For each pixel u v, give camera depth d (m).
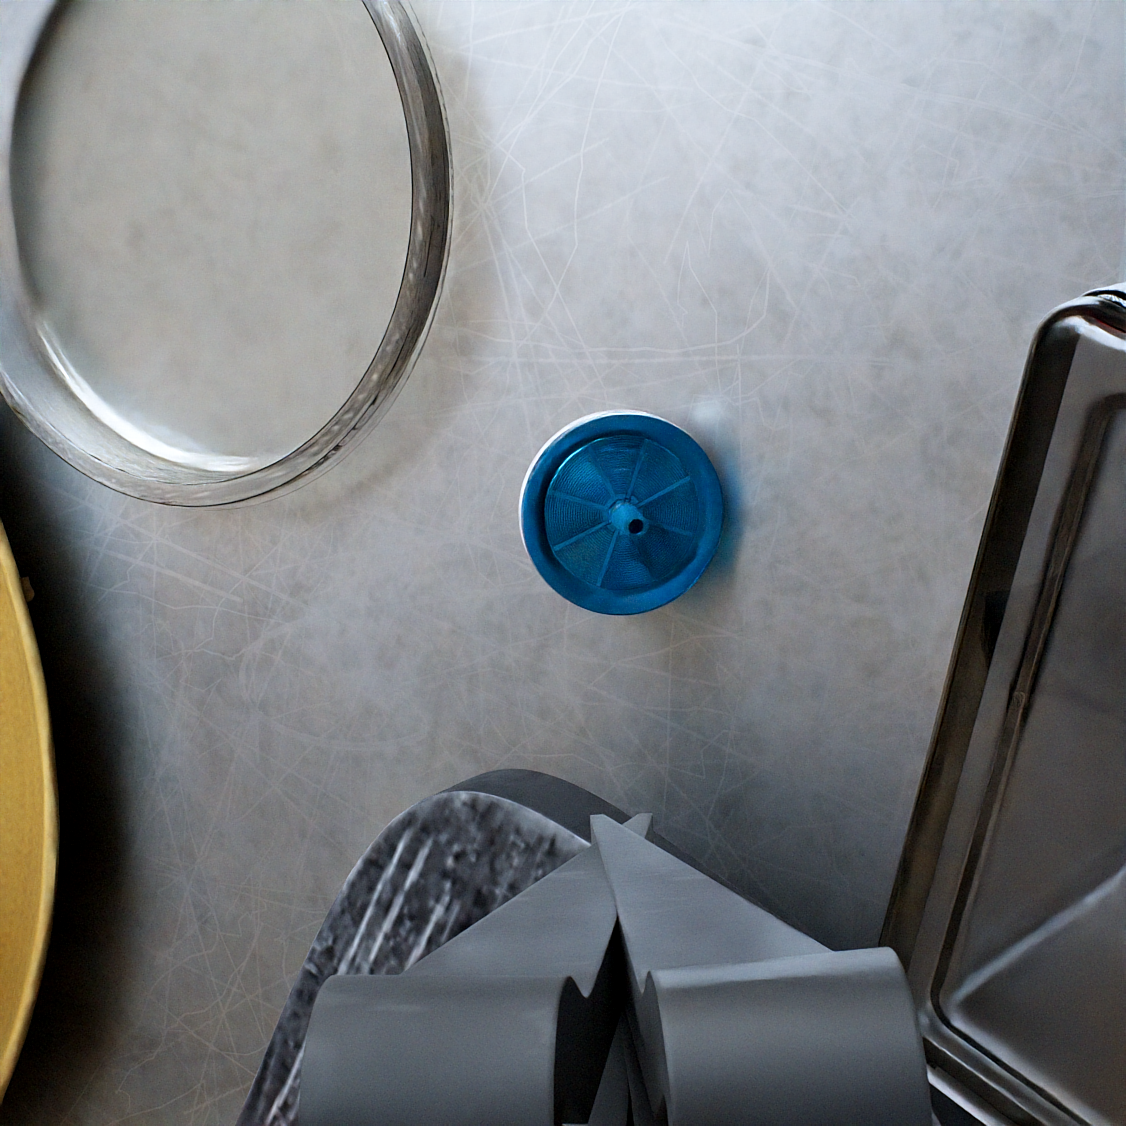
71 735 0.427
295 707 0.396
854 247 0.326
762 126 0.331
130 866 0.424
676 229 0.341
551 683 0.367
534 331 0.358
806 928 0.349
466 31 0.355
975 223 0.316
